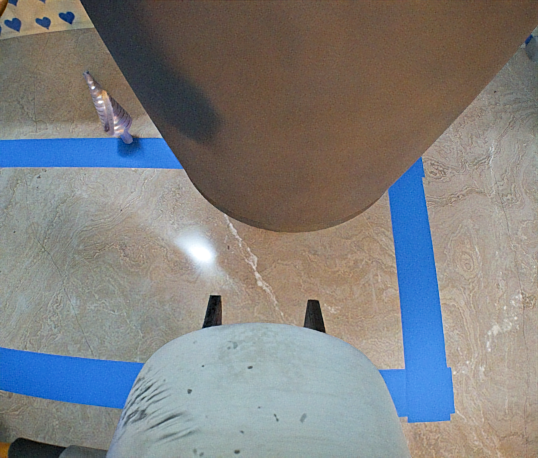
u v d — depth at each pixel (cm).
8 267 28.9
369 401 7.0
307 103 12.2
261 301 28.0
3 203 31.5
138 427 6.2
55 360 25.9
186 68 11.8
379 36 9.1
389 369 25.9
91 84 25.9
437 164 33.4
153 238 30.1
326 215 26.1
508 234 30.4
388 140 15.4
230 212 30.0
